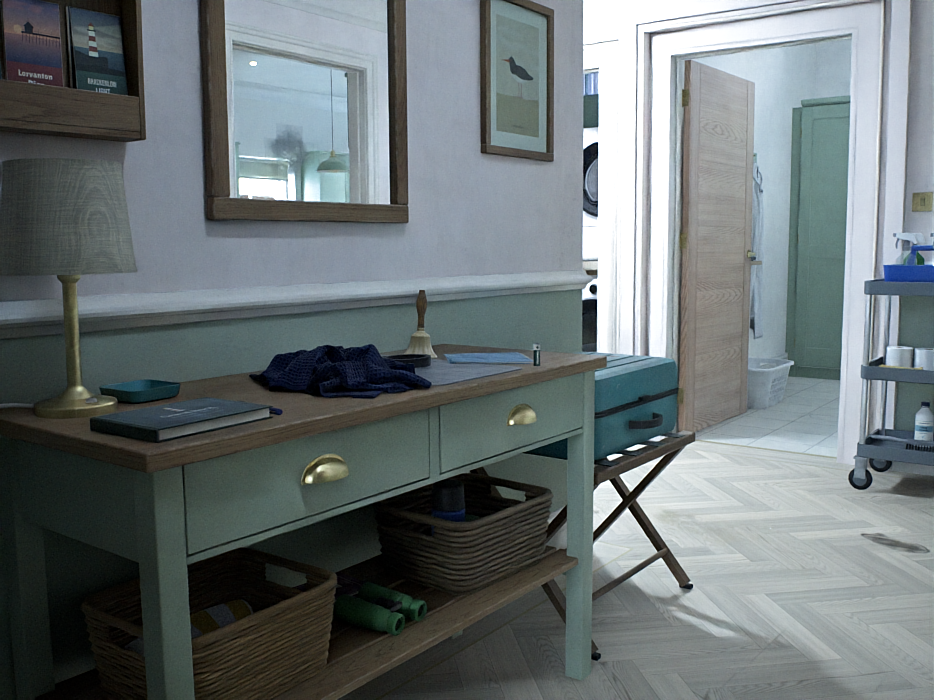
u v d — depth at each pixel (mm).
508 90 2605
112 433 1281
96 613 1448
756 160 6385
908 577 2856
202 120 1790
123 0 1608
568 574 2201
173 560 1235
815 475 4141
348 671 1603
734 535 3303
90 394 1468
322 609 1571
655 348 4870
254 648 1451
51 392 1576
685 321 4925
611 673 2245
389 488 1592
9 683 1544
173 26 1721
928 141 3994
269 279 1956
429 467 1683
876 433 4121
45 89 1466
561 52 2838
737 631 2479
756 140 6412
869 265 4199
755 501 3736
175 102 1737
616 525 3439
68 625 1628
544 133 2773
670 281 4826
